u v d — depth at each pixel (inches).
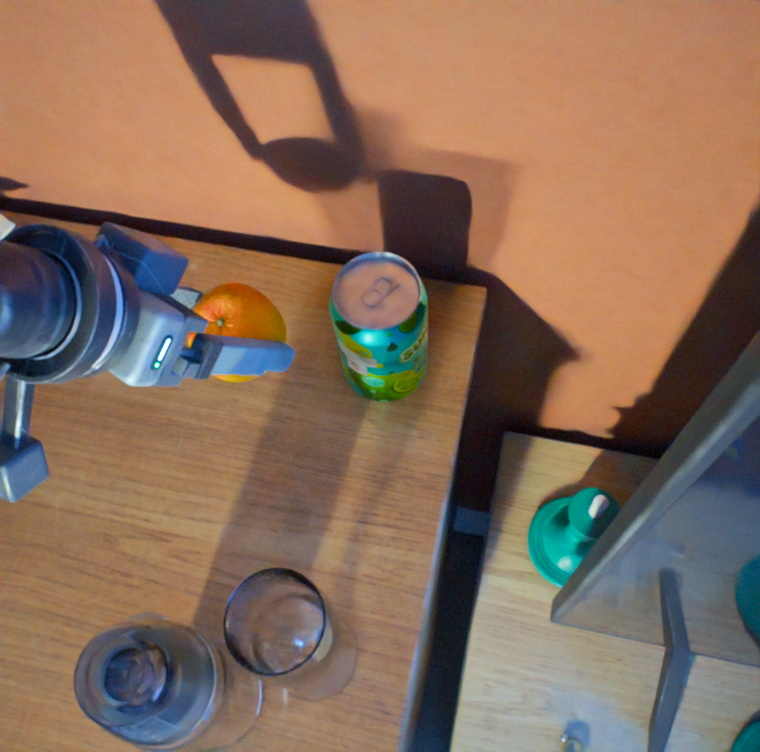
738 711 30.38
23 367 13.79
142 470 23.43
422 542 22.01
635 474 34.61
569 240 23.45
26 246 12.92
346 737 20.01
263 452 23.44
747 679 30.84
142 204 26.91
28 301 12.12
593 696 30.91
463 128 20.27
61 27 20.24
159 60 20.52
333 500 22.68
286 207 25.17
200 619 21.48
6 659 21.34
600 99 18.43
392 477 22.87
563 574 32.64
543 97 18.76
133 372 14.38
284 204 25.05
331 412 23.86
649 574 20.54
